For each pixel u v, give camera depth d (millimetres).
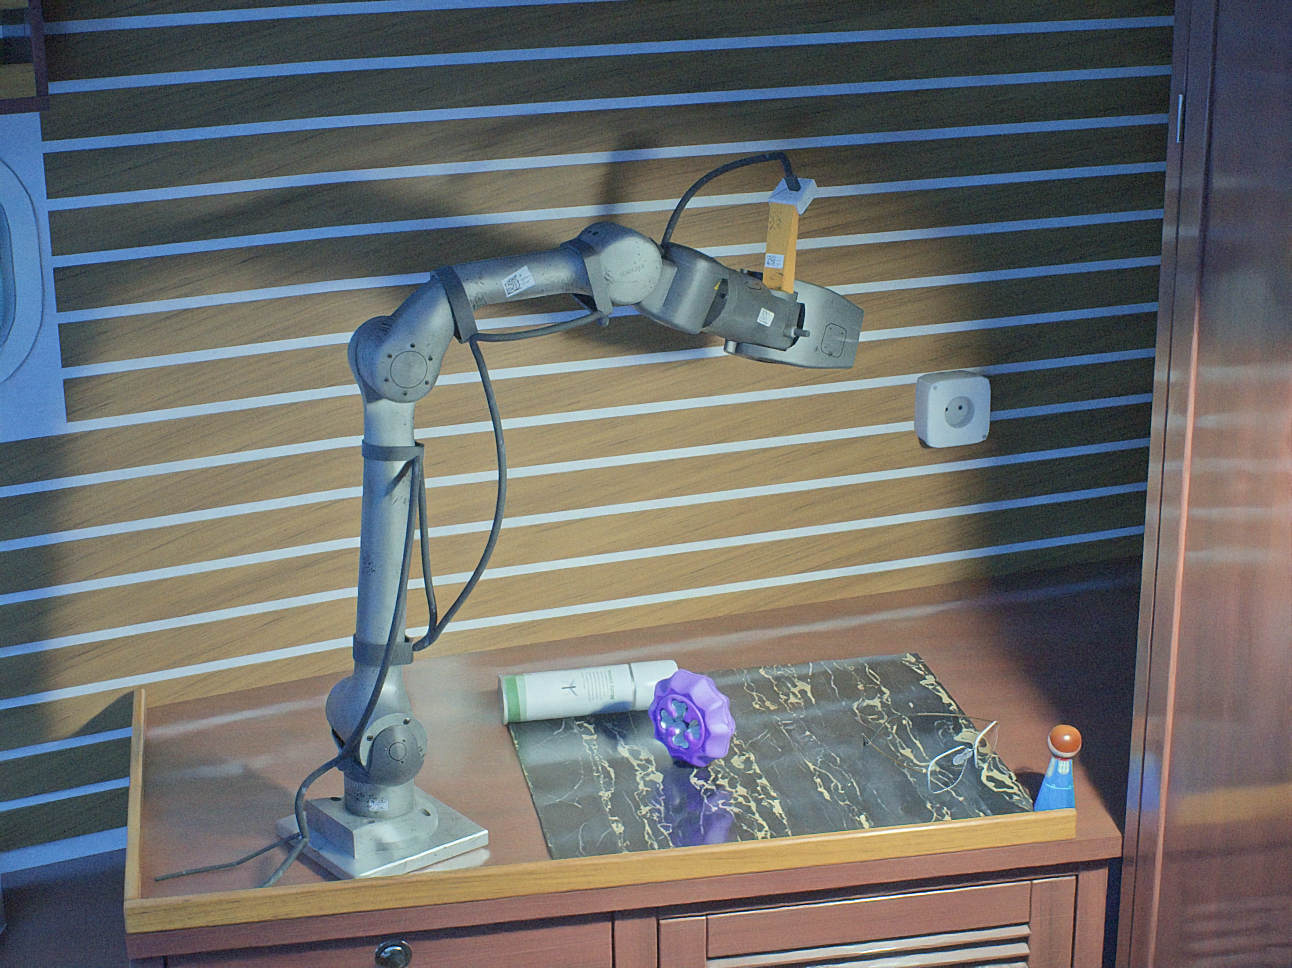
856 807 2211
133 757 2266
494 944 2076
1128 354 2795
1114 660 2559
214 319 2368
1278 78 1738
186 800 2241
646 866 2066
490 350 2499
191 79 2290
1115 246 2738
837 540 2723
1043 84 2640
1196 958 2008
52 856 2457
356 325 2437
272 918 2010
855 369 2664
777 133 2542
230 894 1997
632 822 2185
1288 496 1773
